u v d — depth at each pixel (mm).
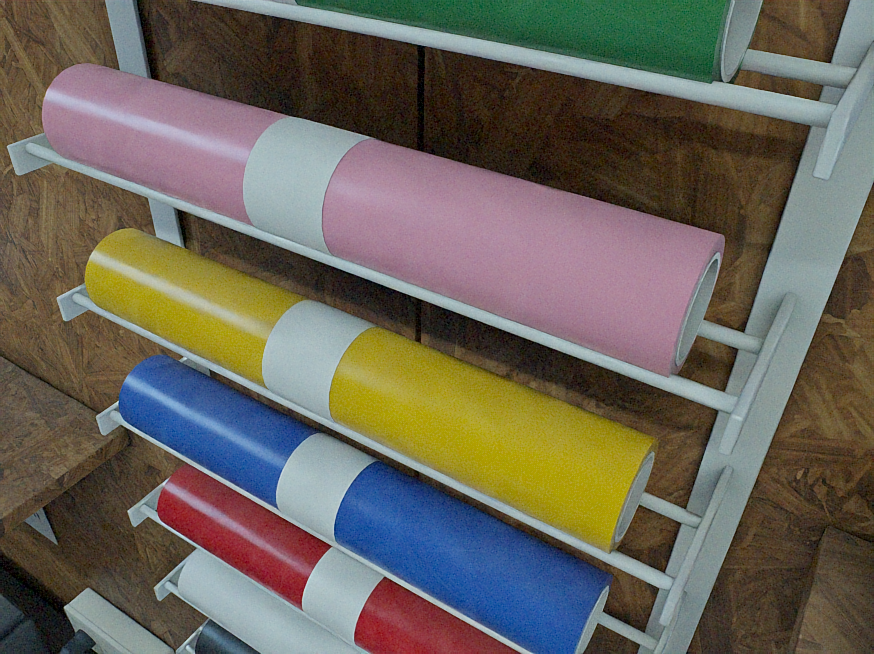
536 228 242
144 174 328
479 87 312
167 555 786
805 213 261
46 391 711
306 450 408
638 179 294
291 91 370
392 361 326
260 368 354
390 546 375
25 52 476
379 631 433
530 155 315
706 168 278
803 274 272
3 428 669
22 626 960
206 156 303
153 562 821
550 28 198
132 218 503
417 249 262
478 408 306
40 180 545
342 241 280
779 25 241
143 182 335
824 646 275
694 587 382
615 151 294
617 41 190
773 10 240
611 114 287
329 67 350
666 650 418
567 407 305
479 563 356
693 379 326
